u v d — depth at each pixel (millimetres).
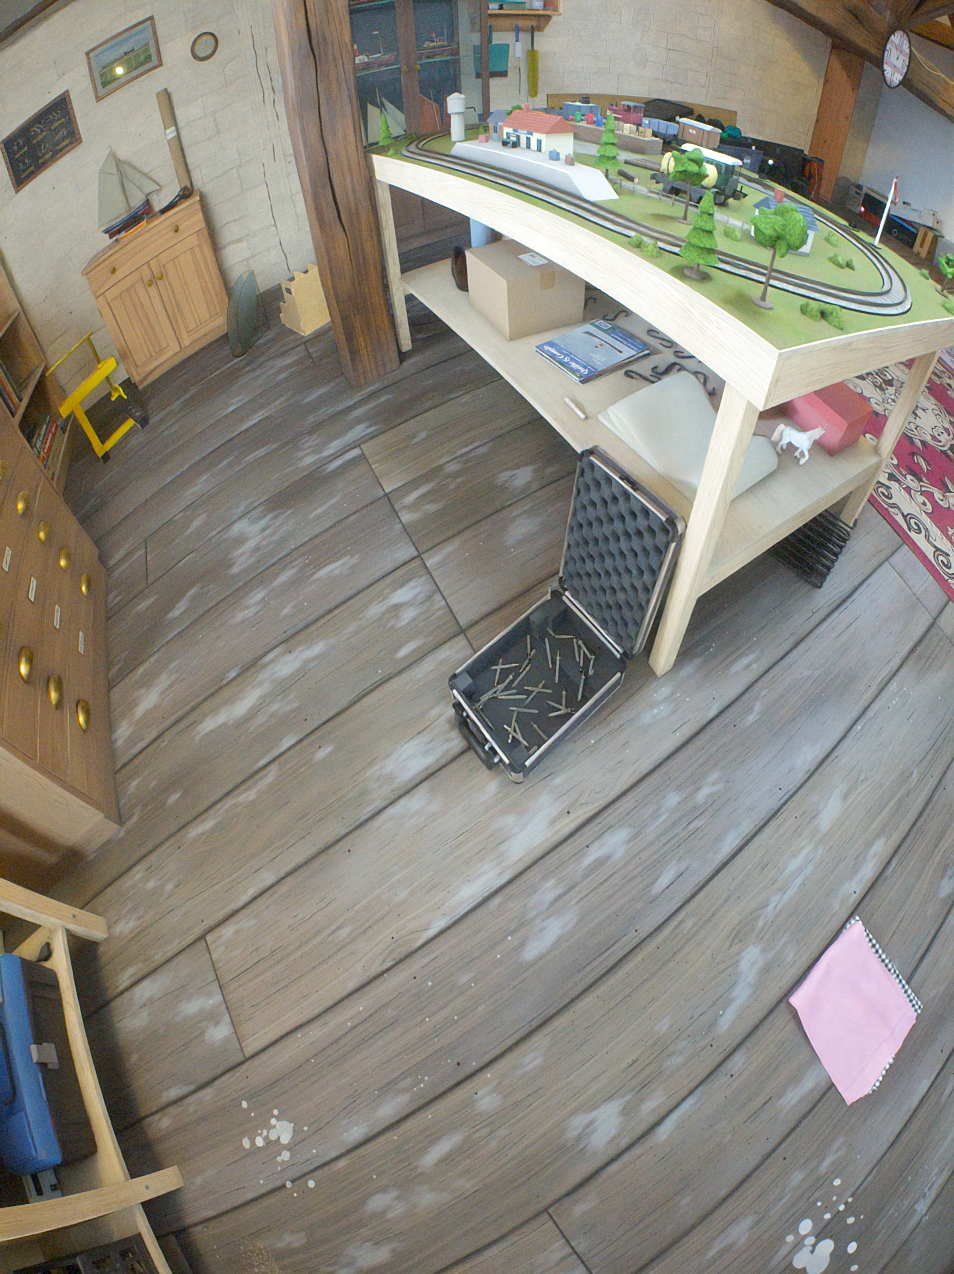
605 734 1148
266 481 1502
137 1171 641
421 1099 818
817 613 1315
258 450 1580
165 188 1441
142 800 1028
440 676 1198
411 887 995
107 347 1803
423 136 1167
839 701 1200
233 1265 595
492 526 1400
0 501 701
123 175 1158
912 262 3404
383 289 1503
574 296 1308
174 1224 605
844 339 553
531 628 1229
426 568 1338
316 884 984
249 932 927
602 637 1175
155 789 1043
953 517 1559
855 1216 682
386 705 1163
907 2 883
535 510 1430
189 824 1015
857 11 1032
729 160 705
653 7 1877
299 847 1014
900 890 993
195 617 1265
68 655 948
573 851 1037
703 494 784
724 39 2210
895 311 626
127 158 1154
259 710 1148
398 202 2110
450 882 1003
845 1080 810
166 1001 835
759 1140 784
